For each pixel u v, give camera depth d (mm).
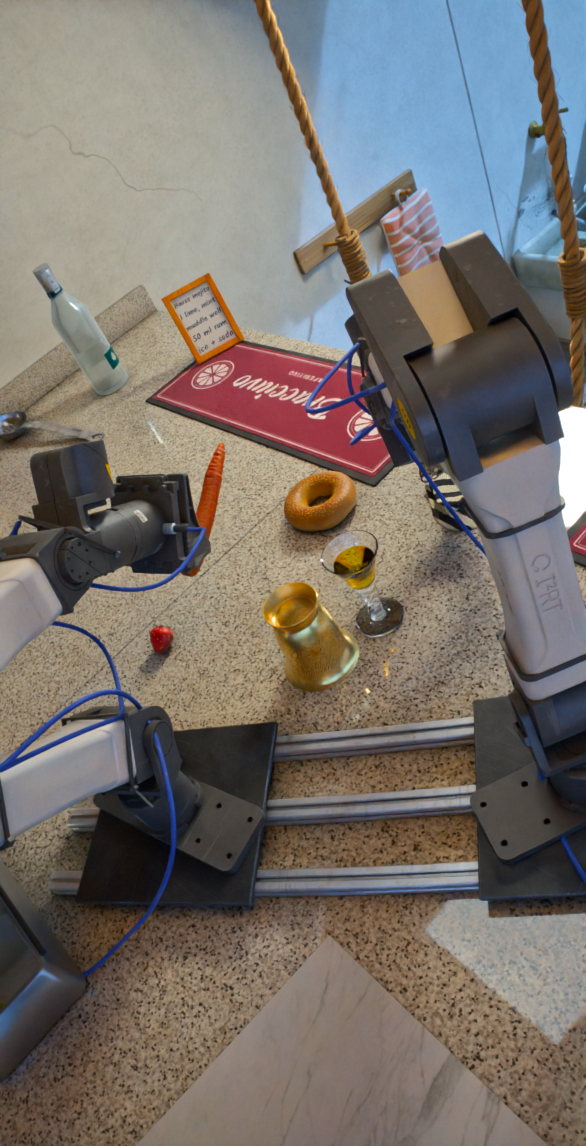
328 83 1837
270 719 834
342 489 1001
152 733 670
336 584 937
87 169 1549
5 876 780
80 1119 608
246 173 1793
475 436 417
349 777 749
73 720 678
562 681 522
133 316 1730
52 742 558
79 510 631
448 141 2167
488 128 2251
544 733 543
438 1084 536
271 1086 575
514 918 601
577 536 843
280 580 978
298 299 2039
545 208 2569
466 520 924
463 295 445
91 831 814
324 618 805
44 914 764
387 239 2093
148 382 1509
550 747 577
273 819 729
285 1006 616
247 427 1246
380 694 804
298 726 814
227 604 984
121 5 1456
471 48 2088
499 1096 518
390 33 1894
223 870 688
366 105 1936
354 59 1857
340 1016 595
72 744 600
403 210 2073
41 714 971
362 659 844
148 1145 574
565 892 576
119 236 1653
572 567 476
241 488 1144
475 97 2169
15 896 745
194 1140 566
